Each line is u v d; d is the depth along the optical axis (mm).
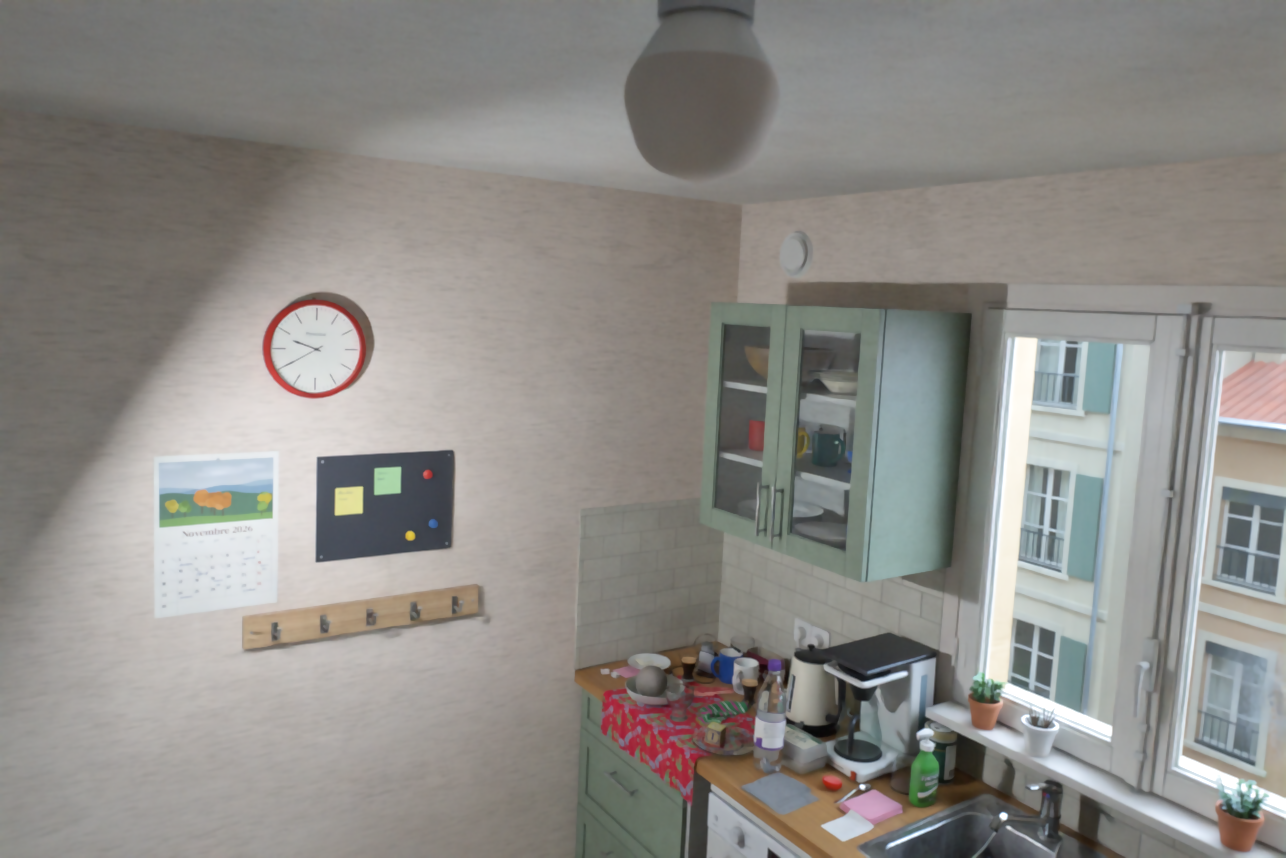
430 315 2717
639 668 3117
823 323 2479
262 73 1630
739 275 3340
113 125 2227
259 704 2564
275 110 1966
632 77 1078
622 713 2858
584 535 3092
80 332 2235
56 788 2311
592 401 3058
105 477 2297
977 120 1728
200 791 2502
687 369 3261
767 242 3211
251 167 2406
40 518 2230
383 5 1209
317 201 2506
